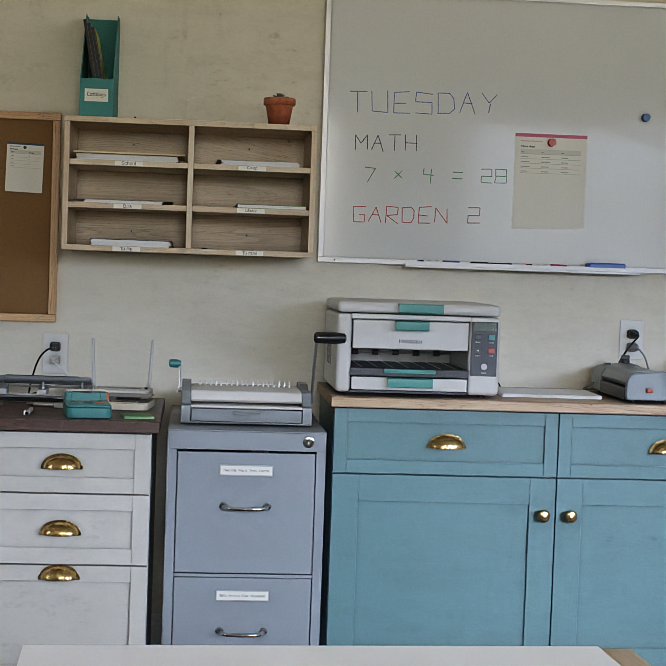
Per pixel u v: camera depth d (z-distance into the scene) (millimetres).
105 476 3780
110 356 4379
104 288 4369
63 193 4049
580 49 4446
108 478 3773
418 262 4370
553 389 4320
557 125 4451
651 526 4049
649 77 4468
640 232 4488
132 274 4374
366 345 4002
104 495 3774
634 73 4463
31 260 4336
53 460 3741
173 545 3800
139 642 3800
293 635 3838
